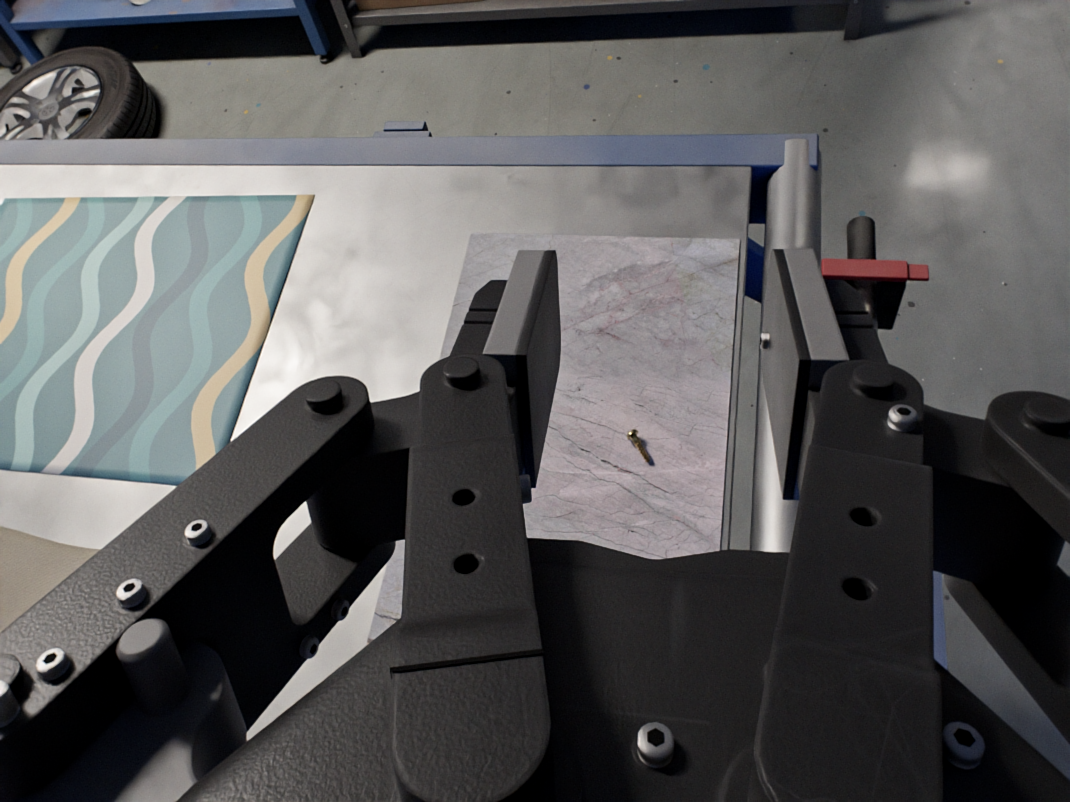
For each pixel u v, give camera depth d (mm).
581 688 71
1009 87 1975
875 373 101
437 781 56
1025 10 2084
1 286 879
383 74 2466
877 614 67
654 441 640
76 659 77
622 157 795
